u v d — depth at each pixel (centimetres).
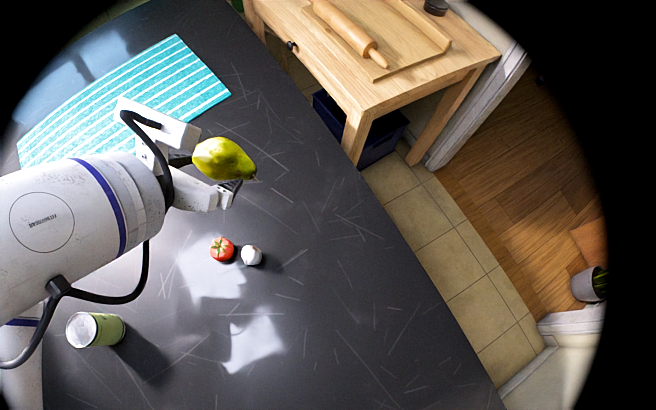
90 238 19.5
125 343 64.1
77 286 67.5
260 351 63.0
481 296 134.6
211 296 66.1
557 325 115.9
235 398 60.9
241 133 75.7
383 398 60.0
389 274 66.1
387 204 146.6
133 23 89.5
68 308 66.3
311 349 62.8
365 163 146.8
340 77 75.7
